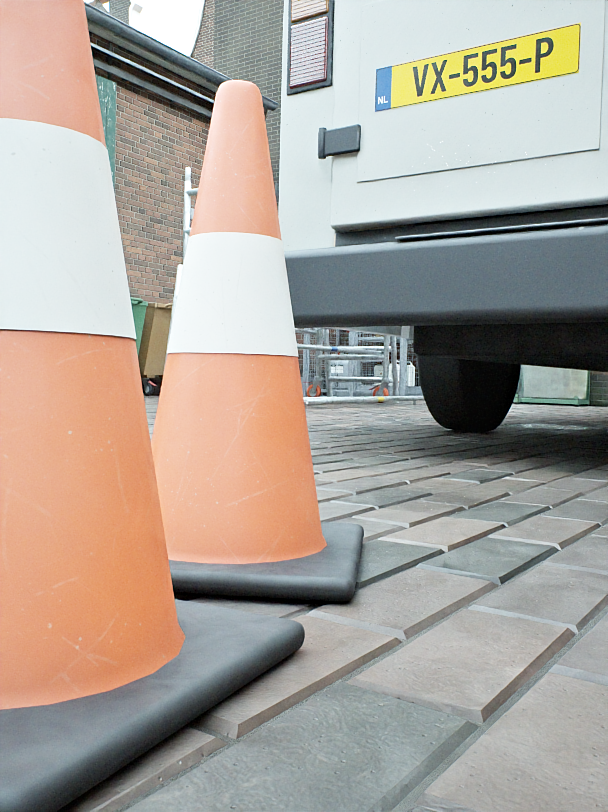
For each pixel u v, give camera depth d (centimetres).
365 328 303.9
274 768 39.4
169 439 76.5
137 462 47.6
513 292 174.3
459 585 75.9
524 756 41.3
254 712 45.9
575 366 294.9
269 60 1158.2
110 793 36.9
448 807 36.6
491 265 177.0
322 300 202.8
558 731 44.4
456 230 195.0
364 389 835.3
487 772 39.5
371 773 39.4
